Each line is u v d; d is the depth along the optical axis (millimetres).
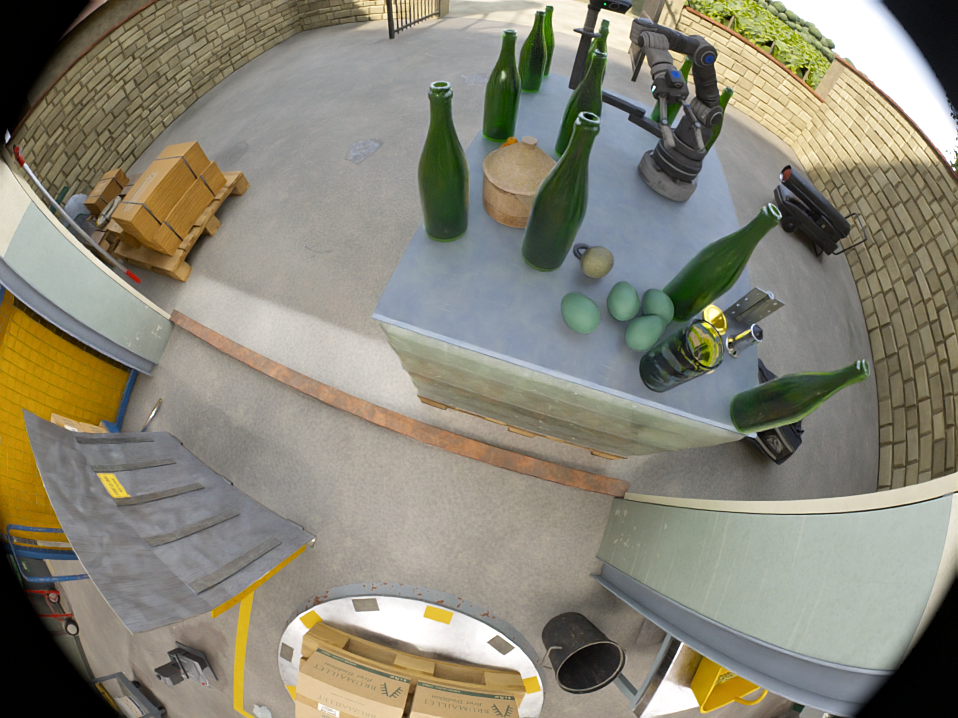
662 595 587
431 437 1138
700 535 584
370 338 1311
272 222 1520
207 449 1060
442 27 2989
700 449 1219
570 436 1074
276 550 781
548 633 859
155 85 1552
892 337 1282
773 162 2441
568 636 763
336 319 1331
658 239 641
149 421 1029
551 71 2435
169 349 1202
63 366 575
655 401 505
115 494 447
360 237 1497
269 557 726
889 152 930
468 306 545
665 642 611
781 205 1818
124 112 1327
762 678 177
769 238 1818
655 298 520
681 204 700
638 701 505
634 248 623
